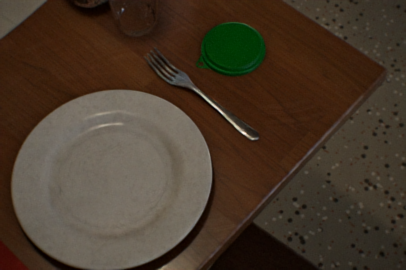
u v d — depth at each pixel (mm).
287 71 980
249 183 897
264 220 1680
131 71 989
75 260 832
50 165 905
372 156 1755
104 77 985
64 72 991
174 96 966
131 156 910
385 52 1910
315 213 1685
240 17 1030
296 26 1018
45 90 977
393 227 1661
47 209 870
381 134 1785
